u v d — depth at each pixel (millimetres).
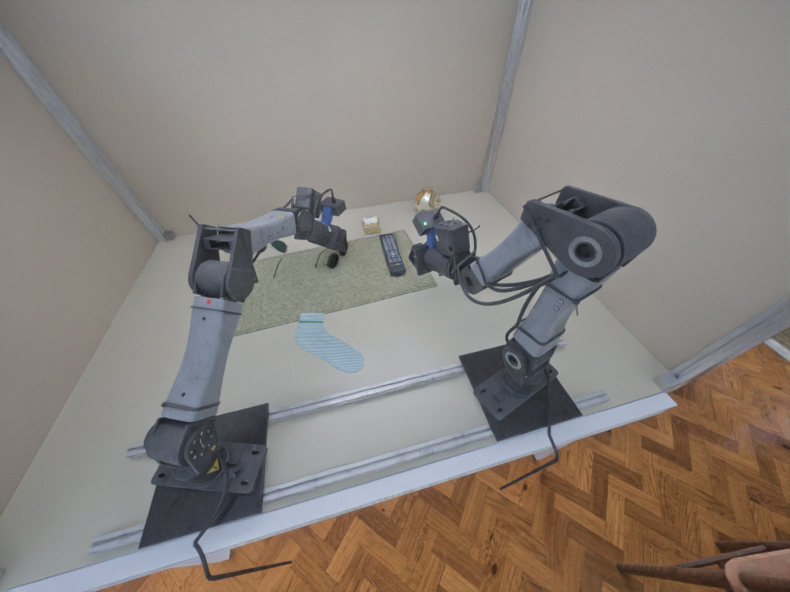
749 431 1262
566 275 351
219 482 475
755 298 468
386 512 1102
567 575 967
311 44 764
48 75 686
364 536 1054
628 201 643
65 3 615
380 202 1169
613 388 604
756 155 435
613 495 1117
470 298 476
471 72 907
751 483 1130
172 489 478
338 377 640
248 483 473
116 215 864
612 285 725
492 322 735
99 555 441
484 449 532
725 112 459
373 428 562
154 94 759
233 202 1020
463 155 1108
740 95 439
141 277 899
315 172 1015
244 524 465
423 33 806
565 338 695
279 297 814
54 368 608
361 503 480
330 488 494
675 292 585
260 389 625
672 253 576
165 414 413
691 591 932
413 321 745
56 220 677
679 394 1388
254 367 664
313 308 781
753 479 1139
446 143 1057
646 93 564
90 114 756
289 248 983
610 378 619
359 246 972
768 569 653
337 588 962
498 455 525
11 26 619
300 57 778
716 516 1063
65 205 707
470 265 525
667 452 1215
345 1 721
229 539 453
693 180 518
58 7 617
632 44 571
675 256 572
